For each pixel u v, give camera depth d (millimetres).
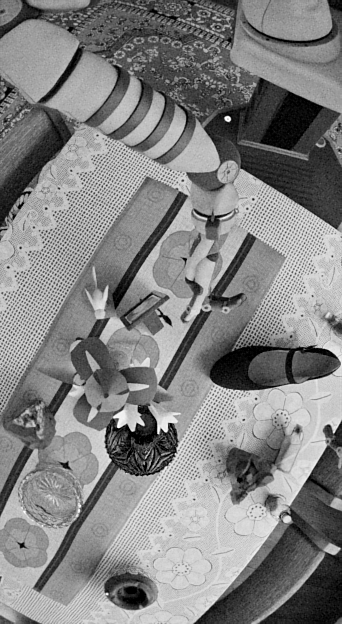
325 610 1535
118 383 361
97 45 1628
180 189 843
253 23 517
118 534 790
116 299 819
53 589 766
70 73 359
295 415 829
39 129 854
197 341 824
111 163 837
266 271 842
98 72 375
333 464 875
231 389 804
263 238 848
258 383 817
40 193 823
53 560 773
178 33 1658
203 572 795
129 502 795
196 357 822
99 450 798
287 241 852
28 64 328
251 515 812
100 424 405
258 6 473
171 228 834
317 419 832
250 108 1227
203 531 802
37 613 756
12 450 785
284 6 436
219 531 804
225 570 800
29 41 308
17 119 1581
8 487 779
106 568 782
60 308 810
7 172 861
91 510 788
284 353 813
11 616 1426
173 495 803
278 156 1367
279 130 1231
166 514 800
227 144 522
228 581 798
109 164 838
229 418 820
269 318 838
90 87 377
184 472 809
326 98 597
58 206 824
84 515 786
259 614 788
